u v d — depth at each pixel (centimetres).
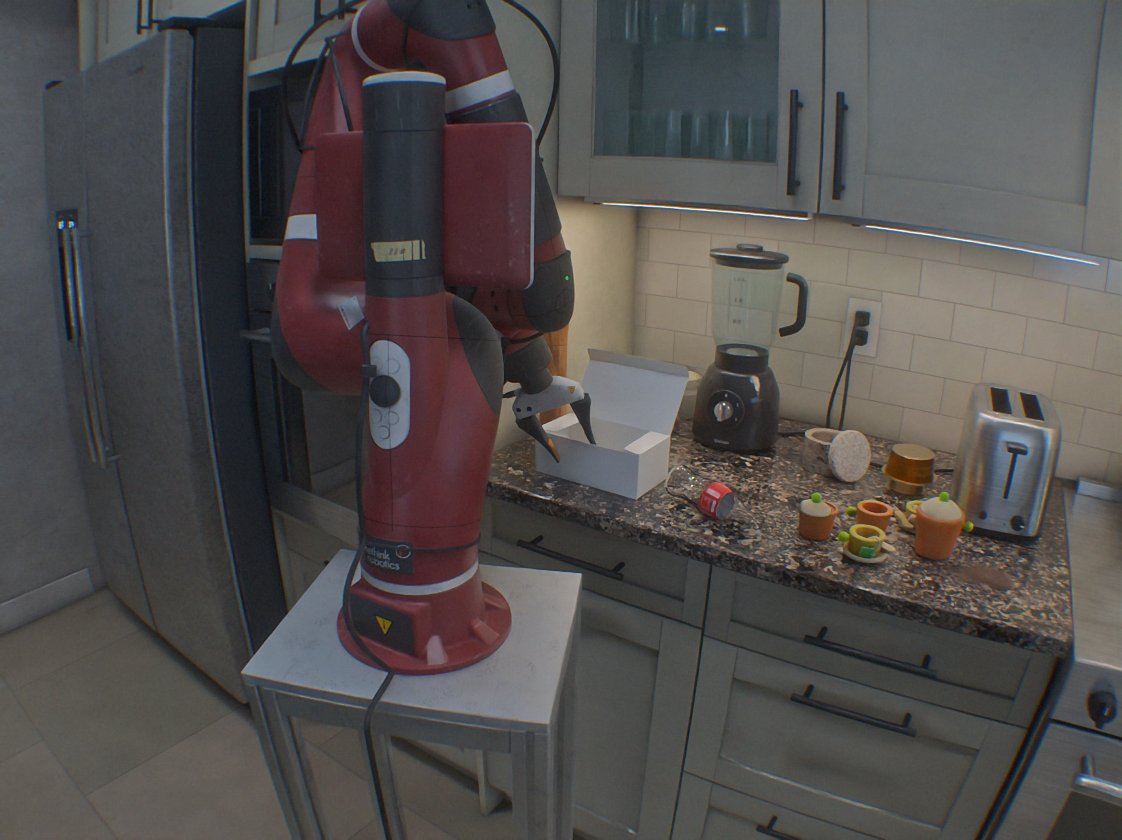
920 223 101.8
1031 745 82.9
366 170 67.1
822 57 102.5
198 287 147.8
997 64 88.1
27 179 187.9
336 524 155.6
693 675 116.6
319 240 77.2
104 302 164.5
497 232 69.8
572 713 101.4
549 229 88.6
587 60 124.9
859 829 105.6
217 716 184.6
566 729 102.5
